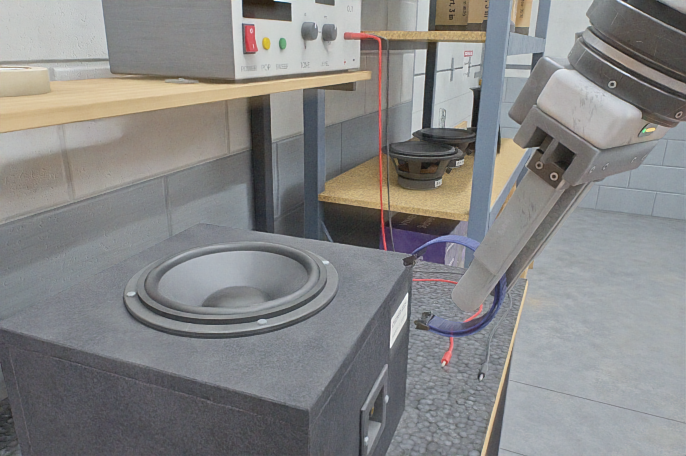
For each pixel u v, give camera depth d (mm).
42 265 779
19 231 739
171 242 645
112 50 752
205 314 452
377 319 496
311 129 1255
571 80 234
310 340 438
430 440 639
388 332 546
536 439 1778
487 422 671
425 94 2181
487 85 1067
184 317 448
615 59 227
